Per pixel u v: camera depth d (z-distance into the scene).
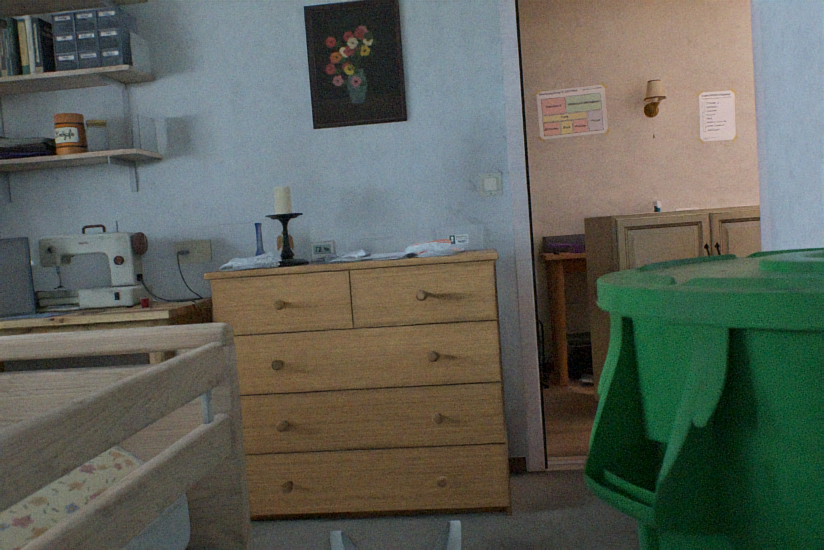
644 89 4.635
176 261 2.952
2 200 3.015
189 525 1.343
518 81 2.782
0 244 2.607
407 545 2.273
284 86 2.876
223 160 2.917
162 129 2.933
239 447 1.383
